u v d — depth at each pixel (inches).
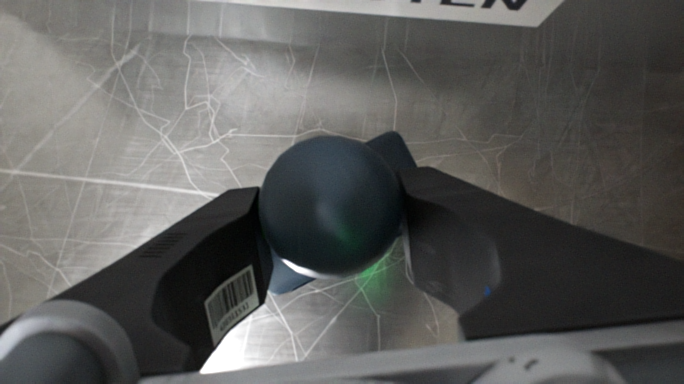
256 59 7.94
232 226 4.76
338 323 7.61
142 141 7.89
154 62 7.98
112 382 2.59
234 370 1.98
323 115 7.85
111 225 7.80
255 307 5.10
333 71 7.90
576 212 7.64
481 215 4.19
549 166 7.71
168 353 2.91
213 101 7.91
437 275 4.83
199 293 4.35
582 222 7.63
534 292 3.05
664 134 7.70
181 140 7.88
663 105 7.74
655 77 7.77
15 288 7.76
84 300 3.62
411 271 5.36
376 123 7.82
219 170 7.83
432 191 4.85
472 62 7.86
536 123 7.76
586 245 3.50
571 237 3.64
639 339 2.59
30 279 7.77
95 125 7.93
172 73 7.96
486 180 7.71
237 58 7.95
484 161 7.74
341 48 7.93
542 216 4.02
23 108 7.98
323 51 7.93
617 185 7.66
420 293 7.61
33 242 7.81
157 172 7.85
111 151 7.89
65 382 2.29
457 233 4.34
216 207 5.15
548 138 7.74
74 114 7.95
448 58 7.87
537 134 7.75
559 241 3.60
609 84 7.78
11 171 7.90
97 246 7.78
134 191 7.83
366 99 7.85
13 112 7.98
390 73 7.88
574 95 7.78
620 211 7.63
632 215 7.62
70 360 2.39
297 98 7.88
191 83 7.94
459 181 5.01
